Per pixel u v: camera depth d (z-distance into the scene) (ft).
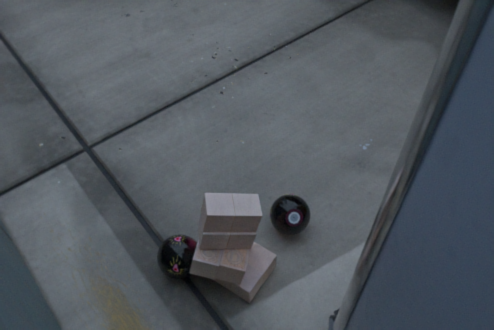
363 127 3.621
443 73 1.016
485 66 0.889
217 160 3.416
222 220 2.400
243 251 2.606
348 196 3.221
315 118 3.679
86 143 3.537
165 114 3.705
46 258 2.928
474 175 0.957
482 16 0.871
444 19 4.498
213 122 3.652
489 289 0.932
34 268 2.886
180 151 3.469
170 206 3.168
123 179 3.309
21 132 3.585
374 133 3.582
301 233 3.040
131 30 4.384
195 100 3.803
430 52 4.188
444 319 1.143
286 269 2.884
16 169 3.364
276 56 4.150
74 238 3.016
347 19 4.495
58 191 3.244
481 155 0.925
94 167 3.375
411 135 1.212
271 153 3.458
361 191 3.247
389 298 1.540
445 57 1.000
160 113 3.712
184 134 3.573
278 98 3.819
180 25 4.433
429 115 1.105
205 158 3.427
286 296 2.776
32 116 3.691
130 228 3.062
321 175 3.332
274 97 3.826
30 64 4.080
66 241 3.003
